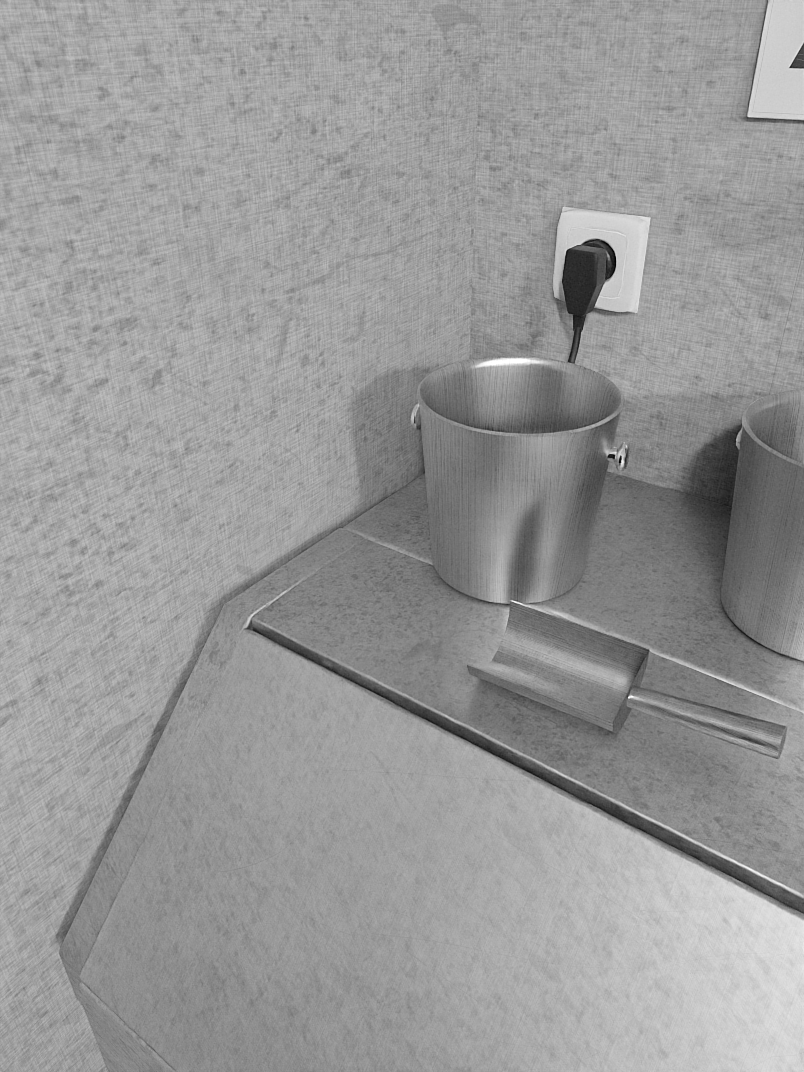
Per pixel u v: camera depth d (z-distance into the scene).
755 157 0.644
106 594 0.584
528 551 0.617
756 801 0.489
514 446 0.565
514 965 0.479
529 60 0.714
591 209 0.737
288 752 0.583
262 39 0.546
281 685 0.602
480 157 0.778
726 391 0.735
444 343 0.836
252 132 0.563
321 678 0.589
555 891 0.481
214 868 0.581
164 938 0.581
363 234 0.686
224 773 0.600
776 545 0.559
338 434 0.742
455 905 0.503
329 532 0.777
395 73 0.658
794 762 0.513
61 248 0.479
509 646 0.597
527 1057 0.462
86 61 0.457
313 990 0.525
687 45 0.638
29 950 0.630
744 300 0.693
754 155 0.643
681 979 0.442
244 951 0.553
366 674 0.585
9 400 0.482
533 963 0.475
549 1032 0.461
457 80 0.723
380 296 0.730
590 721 0.523
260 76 0.554
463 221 0.797
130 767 0.658
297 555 0.748
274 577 0.686
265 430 0.664
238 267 0.590
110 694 0.617
